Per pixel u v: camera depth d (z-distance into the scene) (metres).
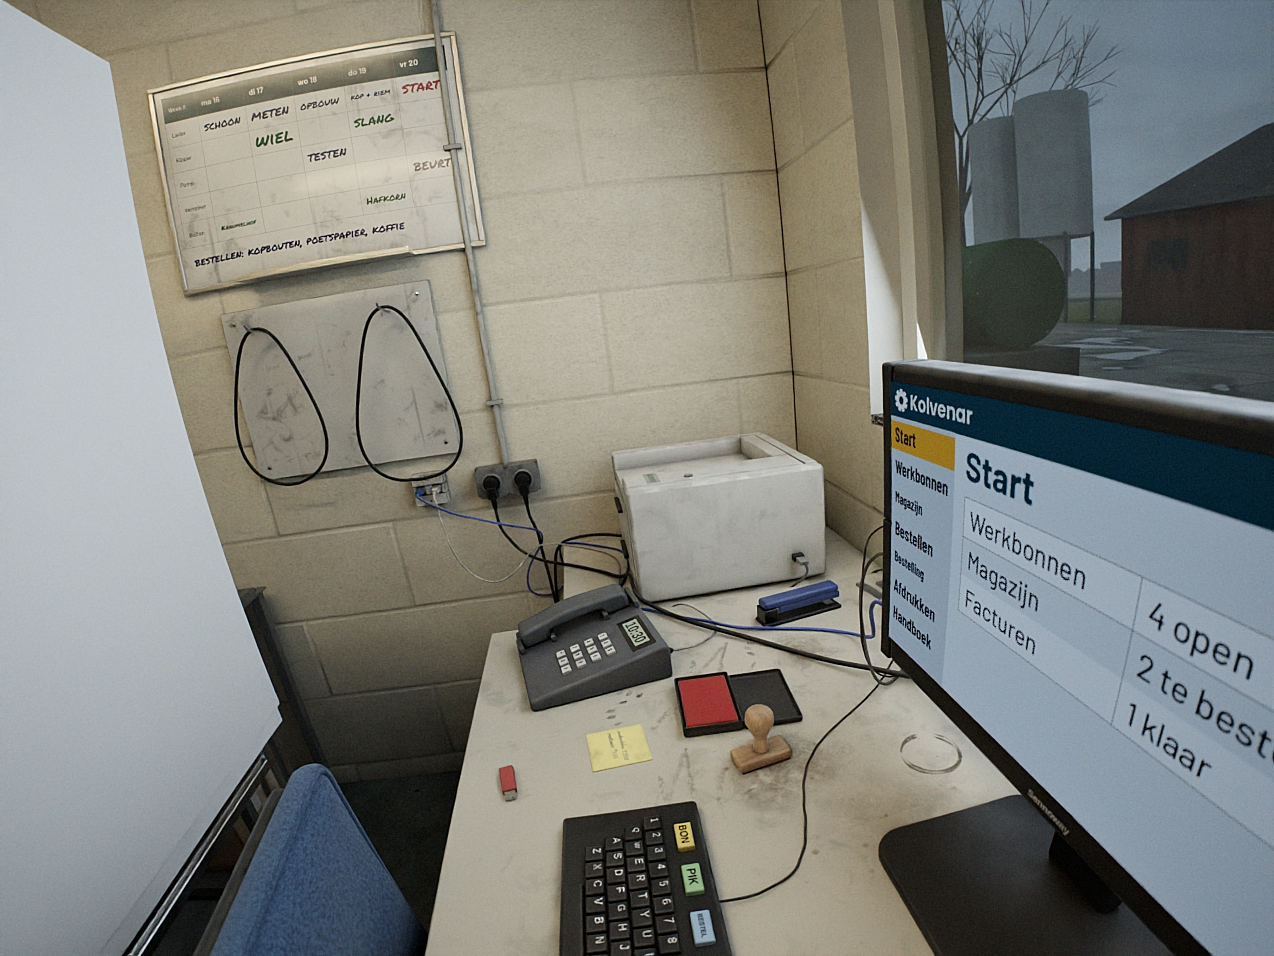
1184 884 0.265
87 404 0.519
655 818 0.555
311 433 1.362
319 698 1.575
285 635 1.510
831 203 1.105
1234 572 0.236
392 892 0.511
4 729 0.378
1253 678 0.228
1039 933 0.382
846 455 1.242
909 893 0.441
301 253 1.255
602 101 1.254
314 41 1.141
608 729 0.727
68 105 0.496
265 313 1.275
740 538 1.084
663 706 0.761
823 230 1.163
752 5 1.224
